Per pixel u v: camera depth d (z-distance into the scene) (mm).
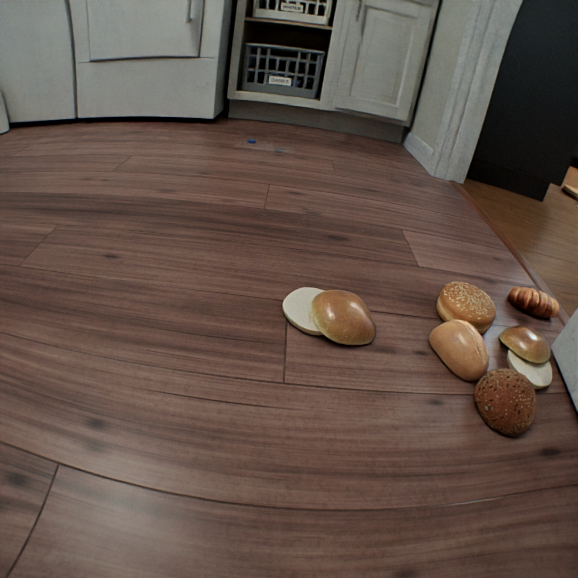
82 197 759
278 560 261
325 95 1434
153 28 1108
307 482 332
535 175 1289
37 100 1265
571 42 939
